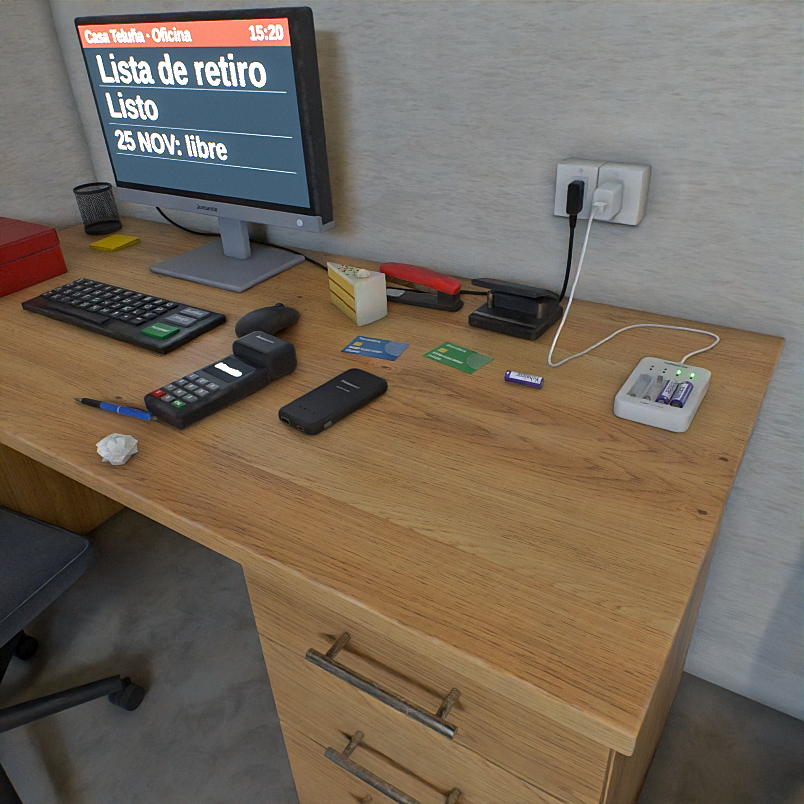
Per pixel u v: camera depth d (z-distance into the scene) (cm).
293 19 96.3
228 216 122.1
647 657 52.9
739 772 119.1
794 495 107.0
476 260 118.6
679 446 75.8
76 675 143.2
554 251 109.9
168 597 160.6
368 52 111.3
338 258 132.8
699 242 97.1
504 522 66.8
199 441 81.4
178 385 87.9
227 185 118.6
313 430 80.5
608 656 53.2
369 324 106.7
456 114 108.0
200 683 140.2
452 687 64.4
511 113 103.2
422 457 76.5
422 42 105.5
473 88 104.5
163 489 73.9
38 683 141.9
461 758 69.7
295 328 106.8
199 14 104.9
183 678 141.4
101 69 122.2
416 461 75.9
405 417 83.6
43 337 108.7
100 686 130.8
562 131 100.3
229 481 74.5
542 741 60.6
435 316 108.0
